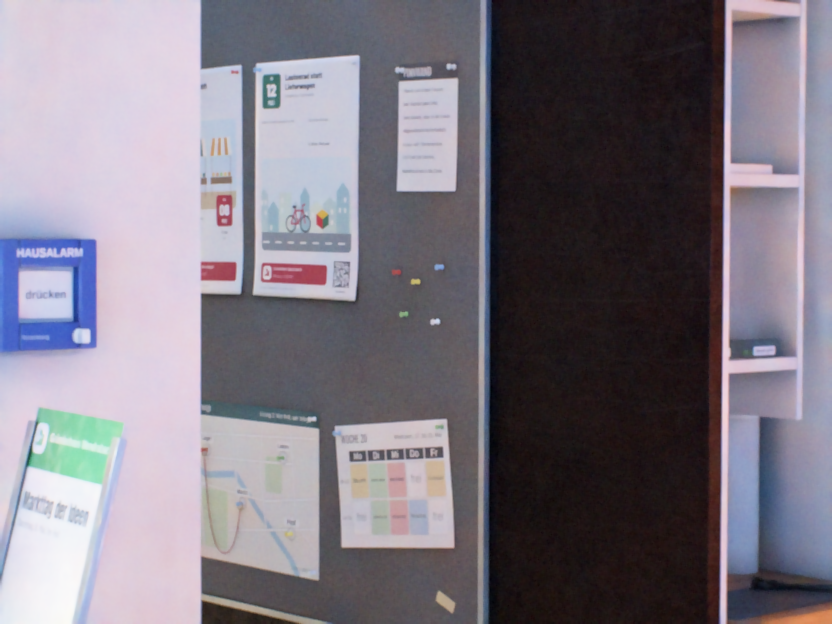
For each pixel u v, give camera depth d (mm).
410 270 3545
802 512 3519
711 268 3056
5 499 2301
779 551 3558
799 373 3393
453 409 3470
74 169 2344
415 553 3551
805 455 3511
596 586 3245
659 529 3142
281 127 3807
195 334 2455
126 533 2403
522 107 3346
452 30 3451
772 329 3427
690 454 3092
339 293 3684
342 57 3670
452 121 3454
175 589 2449
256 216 3871
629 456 3186
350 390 3674
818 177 3477
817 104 3476
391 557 3600
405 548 3571
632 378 3177
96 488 2025
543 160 3313
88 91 2352
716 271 3063
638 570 3177
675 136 3100
